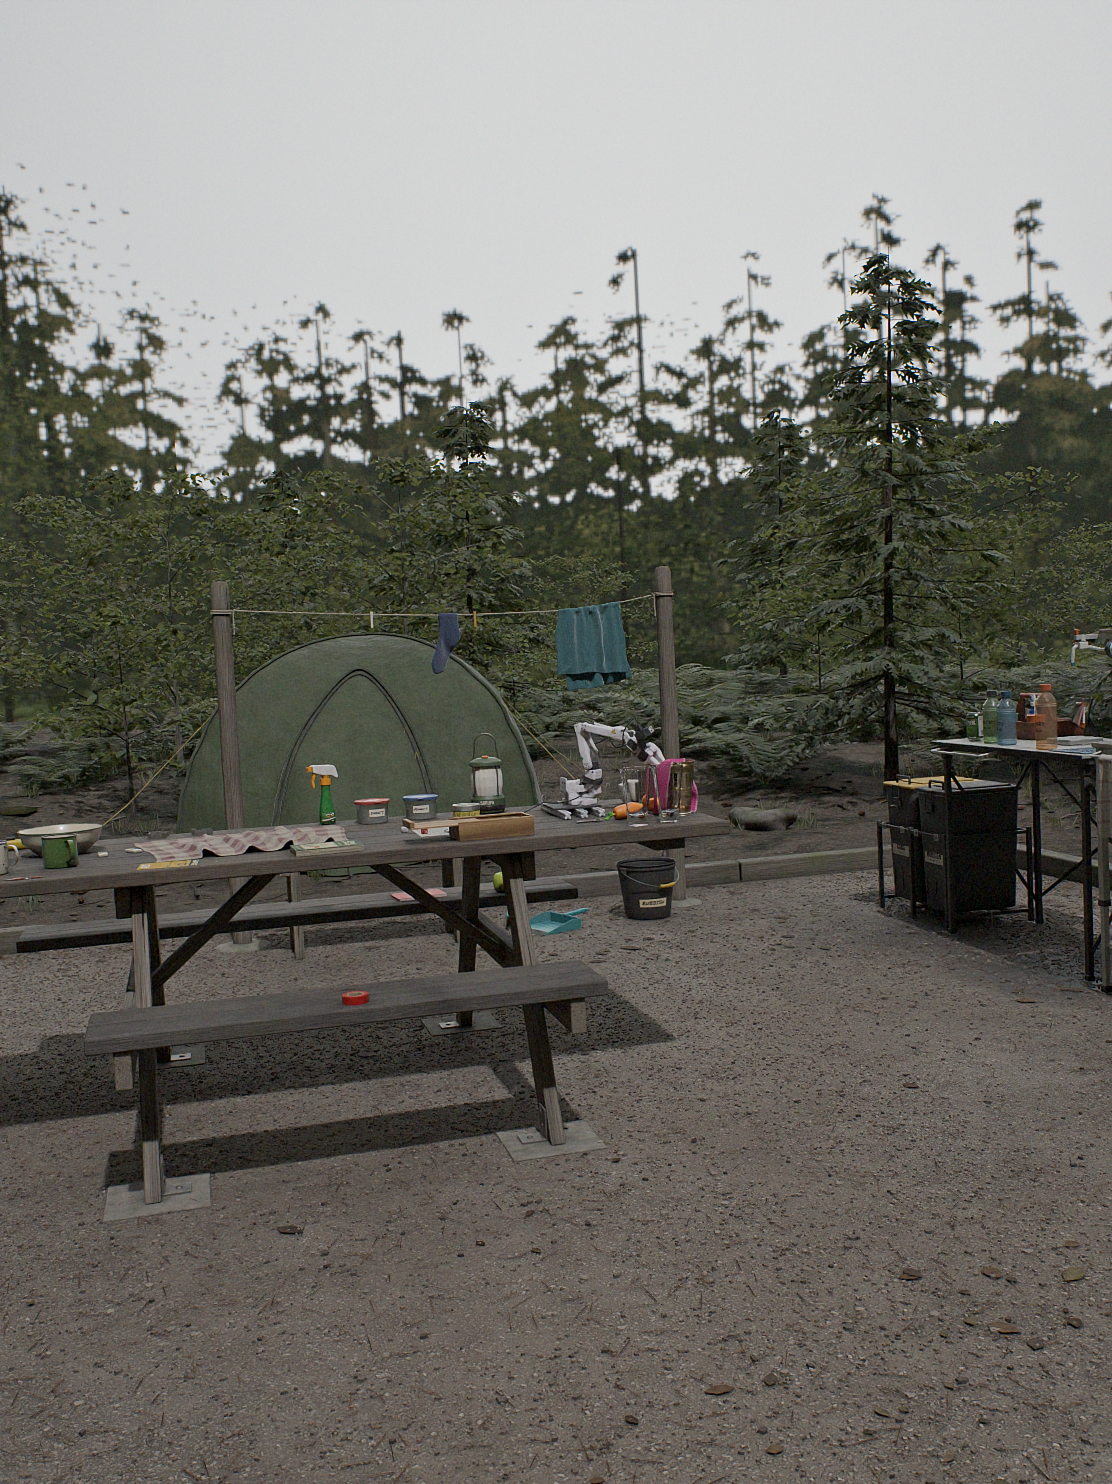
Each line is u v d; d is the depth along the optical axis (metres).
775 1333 2.476
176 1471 2.142
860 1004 4.662
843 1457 2.091
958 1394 2.248
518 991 3.293
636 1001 4.850
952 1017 4.448
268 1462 2.154
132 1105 3.958
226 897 7.359
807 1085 3.843
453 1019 4.718
